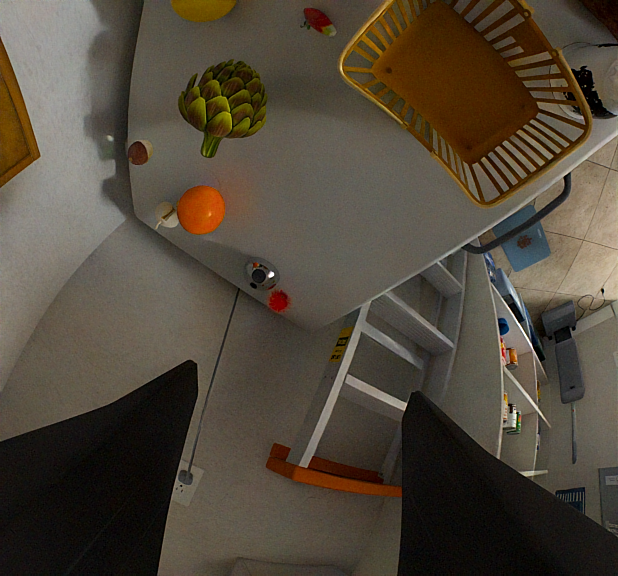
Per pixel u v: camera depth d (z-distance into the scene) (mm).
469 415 523
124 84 223
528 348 873
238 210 361
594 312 839
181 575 198
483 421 470
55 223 271
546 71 66
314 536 411
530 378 803
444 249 281
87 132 227
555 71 59
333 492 505
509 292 945
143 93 214
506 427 609
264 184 306
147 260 536
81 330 376
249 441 483
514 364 853
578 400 717
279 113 218
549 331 1114
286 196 310
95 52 114
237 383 535
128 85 234
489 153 167
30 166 142
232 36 145
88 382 343
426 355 715
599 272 668
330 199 291
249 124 181
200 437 433
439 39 100
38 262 257
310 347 680
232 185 324
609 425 401
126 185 454
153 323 488
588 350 802
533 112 103
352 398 517
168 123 257
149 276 525
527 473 432
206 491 374
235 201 348
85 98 167
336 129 216
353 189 268
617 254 512
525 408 666
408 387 806
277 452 469
